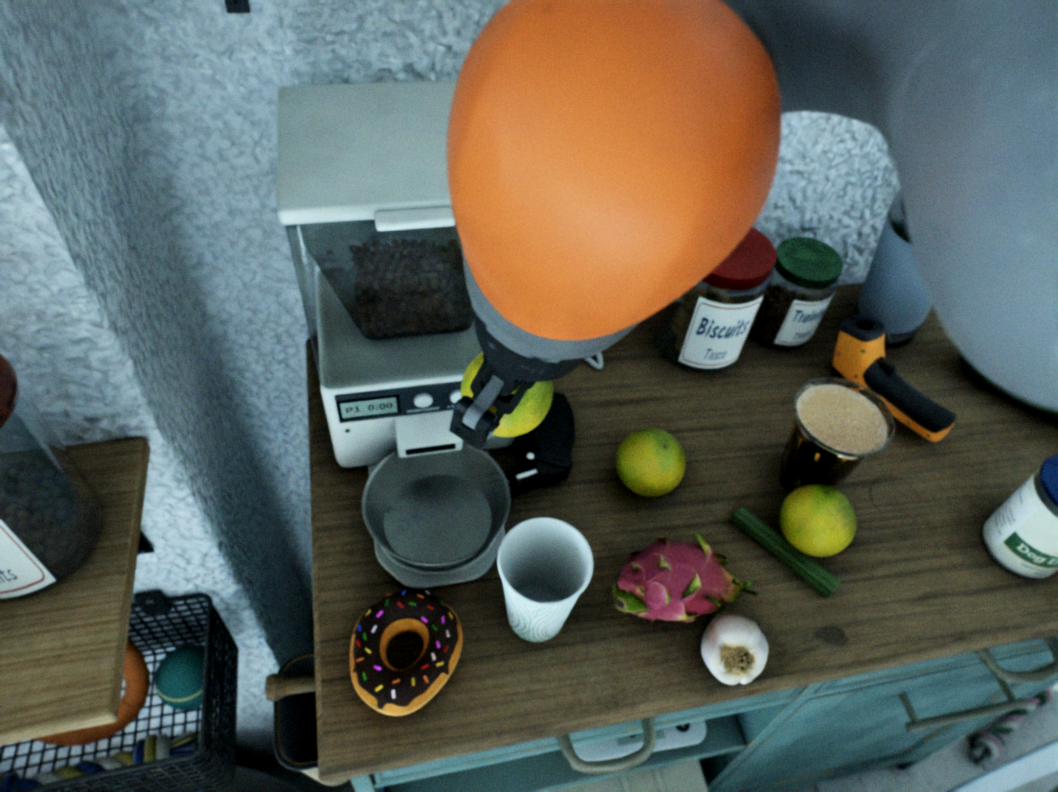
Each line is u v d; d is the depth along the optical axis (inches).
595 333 13.67
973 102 7.99
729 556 30.66
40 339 22.12
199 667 35.42
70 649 21.35
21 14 19.15
